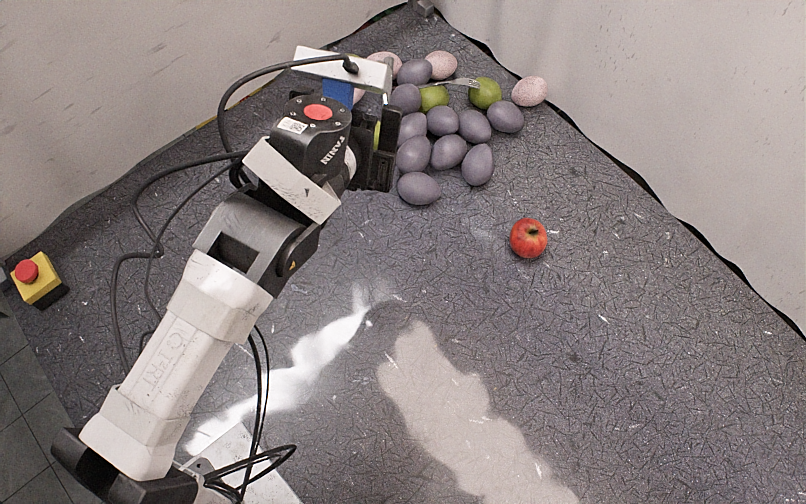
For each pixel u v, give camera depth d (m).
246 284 0.448
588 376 0.931
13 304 0.961
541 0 0.999
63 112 0.877
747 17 0.708
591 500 0.849
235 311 0.448
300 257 0.488
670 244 1.035
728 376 0.932
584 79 1.045
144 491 0.402
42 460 1.626
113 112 0.958
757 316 0.978
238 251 0.461
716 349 0.952
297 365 0.931
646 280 1.004
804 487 0.853
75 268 0.993
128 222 1.034
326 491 0.850
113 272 0.510
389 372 0.930
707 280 1.006
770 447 0.881
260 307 0.478
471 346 0.950
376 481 0.858
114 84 0.916
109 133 0.983
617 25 0.896
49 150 0.915
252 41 1.061
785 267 0.906
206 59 1.011
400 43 1.224
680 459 0.875
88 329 0.946
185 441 0.875
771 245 0.919
